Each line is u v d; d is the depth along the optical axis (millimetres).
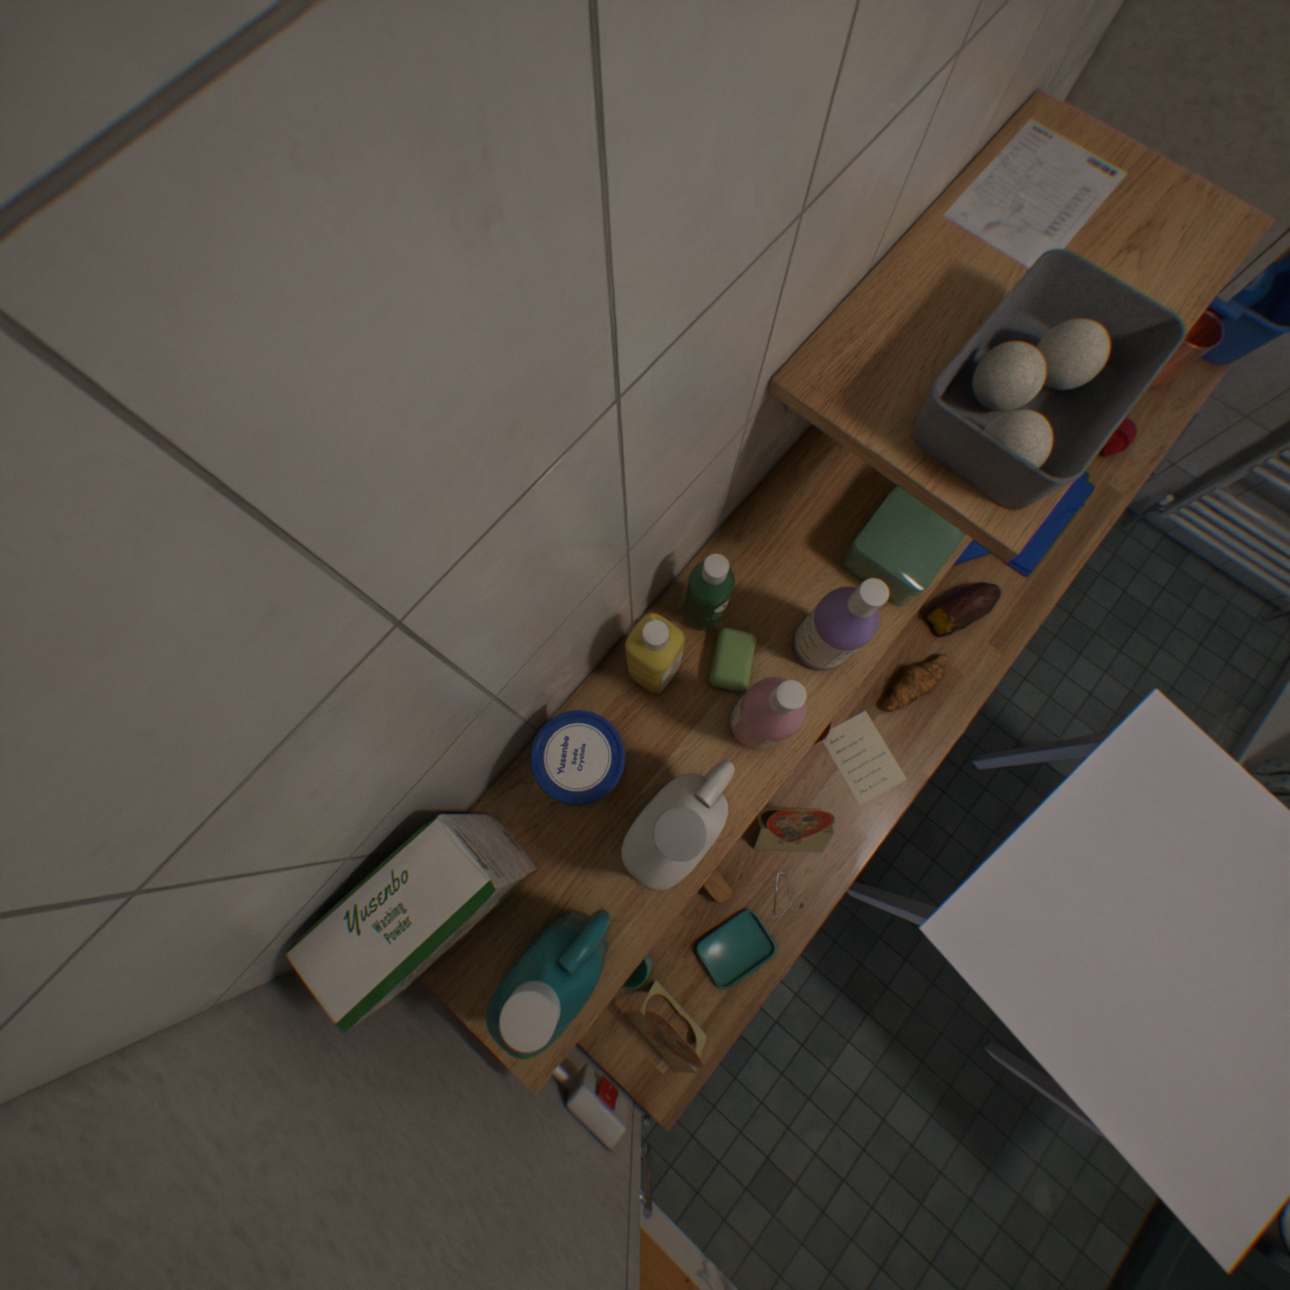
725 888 1105
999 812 2032
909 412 630
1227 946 1233
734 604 909
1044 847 1281
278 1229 431
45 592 191
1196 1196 1135
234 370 192
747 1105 1840
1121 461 1334
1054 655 2156
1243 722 2094
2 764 219
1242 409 1797
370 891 597
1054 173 701
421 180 200
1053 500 606
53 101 127
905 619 901
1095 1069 1184
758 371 599
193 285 168
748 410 658
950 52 466
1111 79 849
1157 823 1290
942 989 1909
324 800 454
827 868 1143
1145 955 1230
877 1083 1850
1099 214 687
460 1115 681
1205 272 667
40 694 213
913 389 637
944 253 677
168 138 145
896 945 1940
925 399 634
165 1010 475
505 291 262
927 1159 1803
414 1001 809
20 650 197
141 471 190
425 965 648
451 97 190
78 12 122
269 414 212
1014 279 668
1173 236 679
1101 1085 1178
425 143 193
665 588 918
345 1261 447
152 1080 454
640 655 733
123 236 150
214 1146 447
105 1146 395
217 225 163
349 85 167
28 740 221
